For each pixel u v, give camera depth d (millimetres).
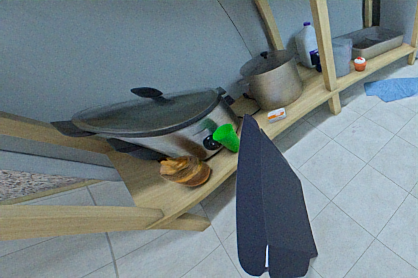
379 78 1140
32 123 486
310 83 818
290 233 398
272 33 718
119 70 530
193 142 465
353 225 610
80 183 640
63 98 517
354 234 593
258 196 316
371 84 1057
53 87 506
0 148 525
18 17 461
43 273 493
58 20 474
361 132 852
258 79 558
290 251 359
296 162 744
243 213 254
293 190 547
